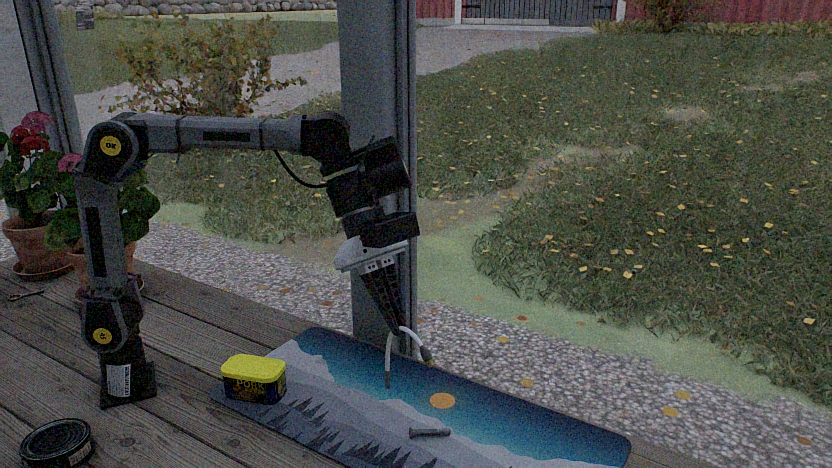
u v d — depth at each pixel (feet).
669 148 15.672
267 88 18.892
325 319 9.191
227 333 3.651
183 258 11.369
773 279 10.000
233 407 2.974
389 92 3.085
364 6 2.962
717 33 28.659
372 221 2.591
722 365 8.006
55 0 60.196
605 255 11.072
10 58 4.711
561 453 2.666
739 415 7.049
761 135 16.208
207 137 2.612
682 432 6.778
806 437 6.694
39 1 4.771
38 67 4.896
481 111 20.005
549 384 7.627
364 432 2.800
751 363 7.923
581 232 11.845
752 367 7.961
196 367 3.319
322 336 3.596
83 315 2.815
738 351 8.161
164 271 4.485
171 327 3.720
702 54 24.649
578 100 20.082
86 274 3.843
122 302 2.983
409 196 3.371
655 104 19.332
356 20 3.013
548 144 16.883
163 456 2.672
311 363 3.330
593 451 2.677
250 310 3.919
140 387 3.062
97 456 2.673
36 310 3.930
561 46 28.211
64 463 2.549
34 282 4.318
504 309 9.465
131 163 2.807
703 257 10.826
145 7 68.524
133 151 2.558
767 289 9.580
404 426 2.838
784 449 6.517
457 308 9.501
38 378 3.225
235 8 79.253
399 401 3.014
